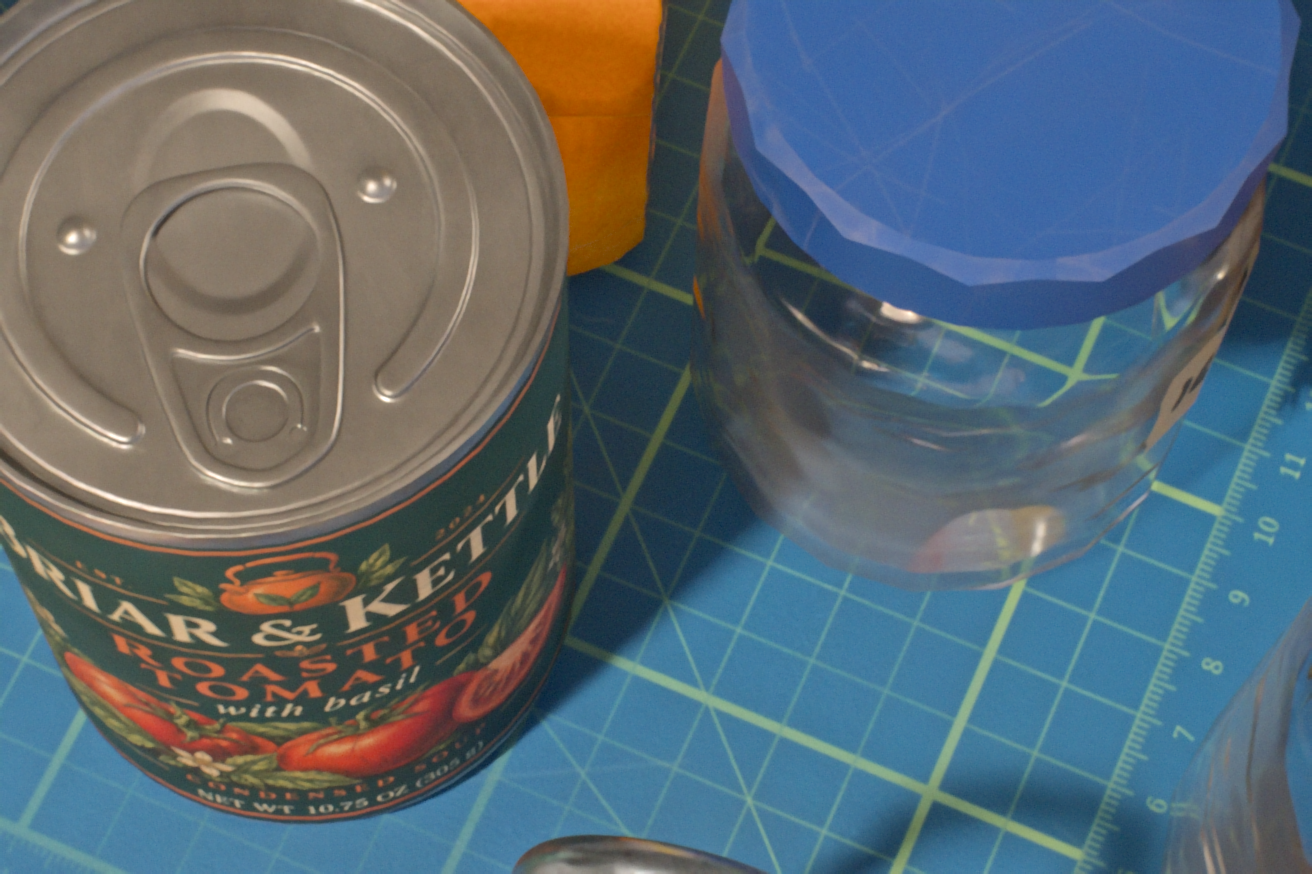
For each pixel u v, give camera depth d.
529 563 0.365
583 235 0.423
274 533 0.311
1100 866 0.404
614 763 0.409
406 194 0.330
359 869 0.403
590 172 0.417
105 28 0.337
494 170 0.331
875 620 0.417
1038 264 0.334
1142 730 0.411
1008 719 0.412
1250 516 0.423
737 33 0.345
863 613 0.417
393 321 0.324
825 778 0.408
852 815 0.406
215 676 0.350
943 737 0.411
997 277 0.335
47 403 0.320
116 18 0.337
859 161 0.338
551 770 0.408
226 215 0.329
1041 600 0.418
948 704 0.412
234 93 0.334
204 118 0.334
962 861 0.404
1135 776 0.409
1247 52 0.344
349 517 0.313
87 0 0.338
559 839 0.295
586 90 0.412
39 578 0.346
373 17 0.338
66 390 0.320
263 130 0.333
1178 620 0.417
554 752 0.409
